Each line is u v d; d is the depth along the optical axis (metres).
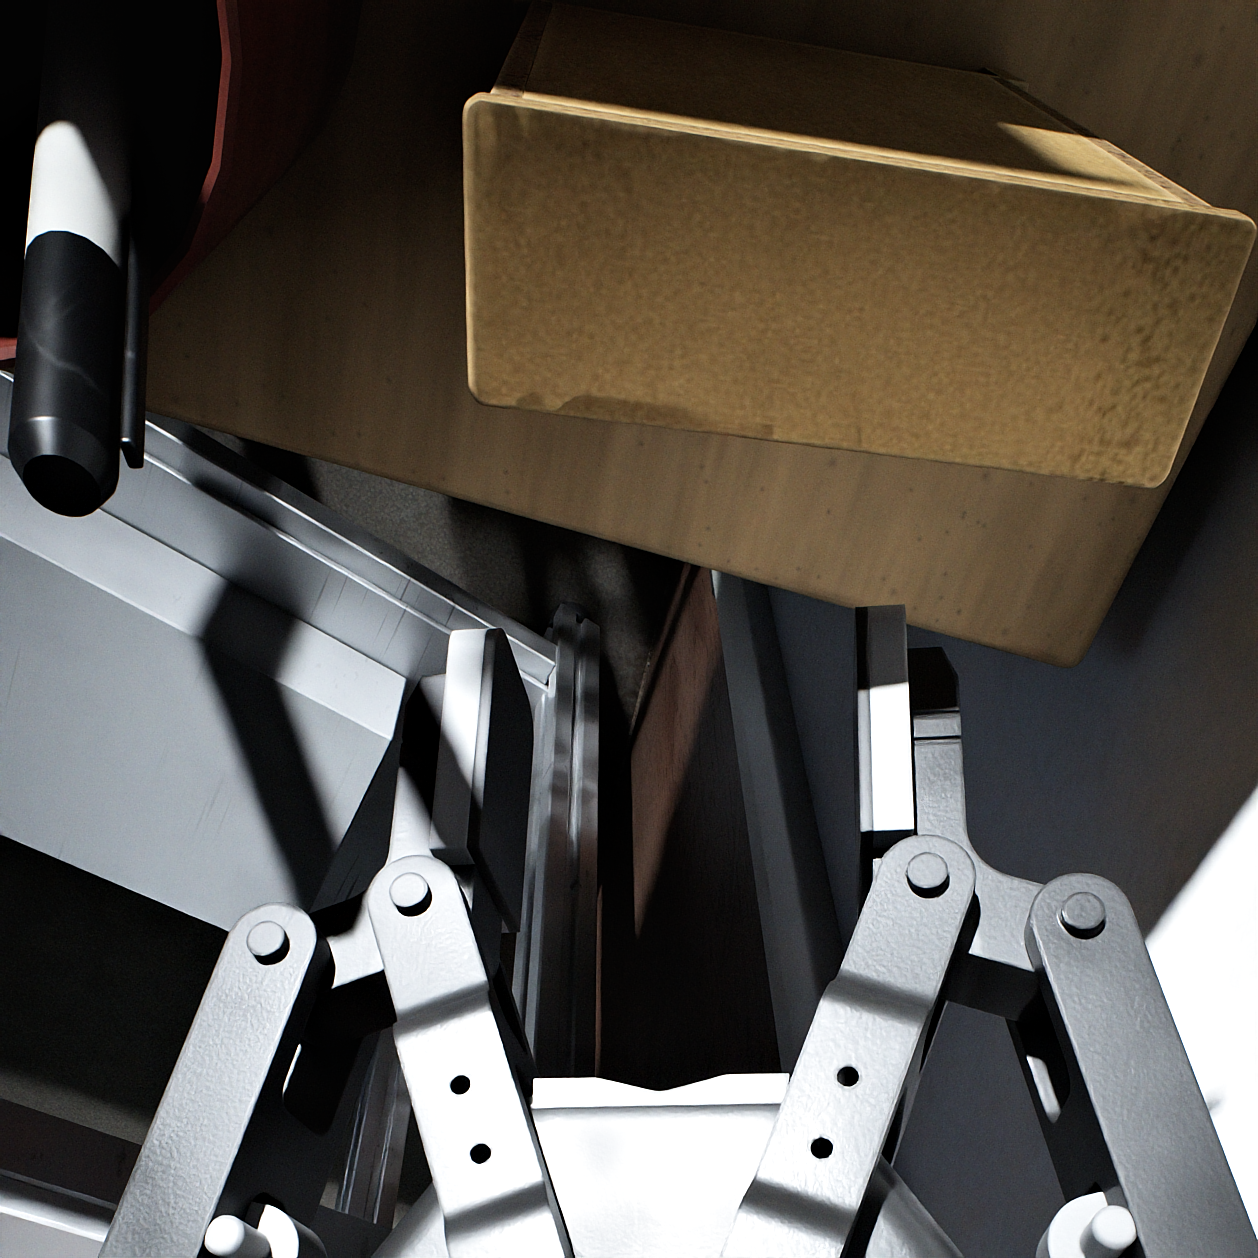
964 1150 0.330
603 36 0.157
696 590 0.921
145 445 0.855
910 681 0.161
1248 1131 0.219
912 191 0.118
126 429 0.117
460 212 0.207
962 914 0.145
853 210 0.119
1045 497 0.246
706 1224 0.137
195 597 0.874
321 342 0.220
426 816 0.162
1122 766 0.279
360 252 0.210
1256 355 0.251
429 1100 0.139
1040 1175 0.288
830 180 0.117
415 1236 0.141
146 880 0.991
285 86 0.146
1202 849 0.244
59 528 0.830
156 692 0.875
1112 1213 0.132
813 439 0.133
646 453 0.236
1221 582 0.251
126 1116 1.527
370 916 0.153
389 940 0.151
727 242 0.120
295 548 0.901
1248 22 0.194
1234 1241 0.130
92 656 0.853
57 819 0.946
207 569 0.905
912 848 0.148
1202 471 0.264
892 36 0.193
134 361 0.121
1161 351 0.129
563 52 0.141
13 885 1.270
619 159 0.115
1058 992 0.141
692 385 0.129
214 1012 0.151
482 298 0.122
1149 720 0.270
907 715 0.155
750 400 0.130
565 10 0.173
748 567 0.253
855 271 0.122
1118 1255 0.135
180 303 0.214
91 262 0.122
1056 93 0.200
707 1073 0.652
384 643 0.957
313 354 0.221
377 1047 1.100
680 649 0.955
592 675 1.011
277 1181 0.155
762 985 0.568
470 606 0.961
